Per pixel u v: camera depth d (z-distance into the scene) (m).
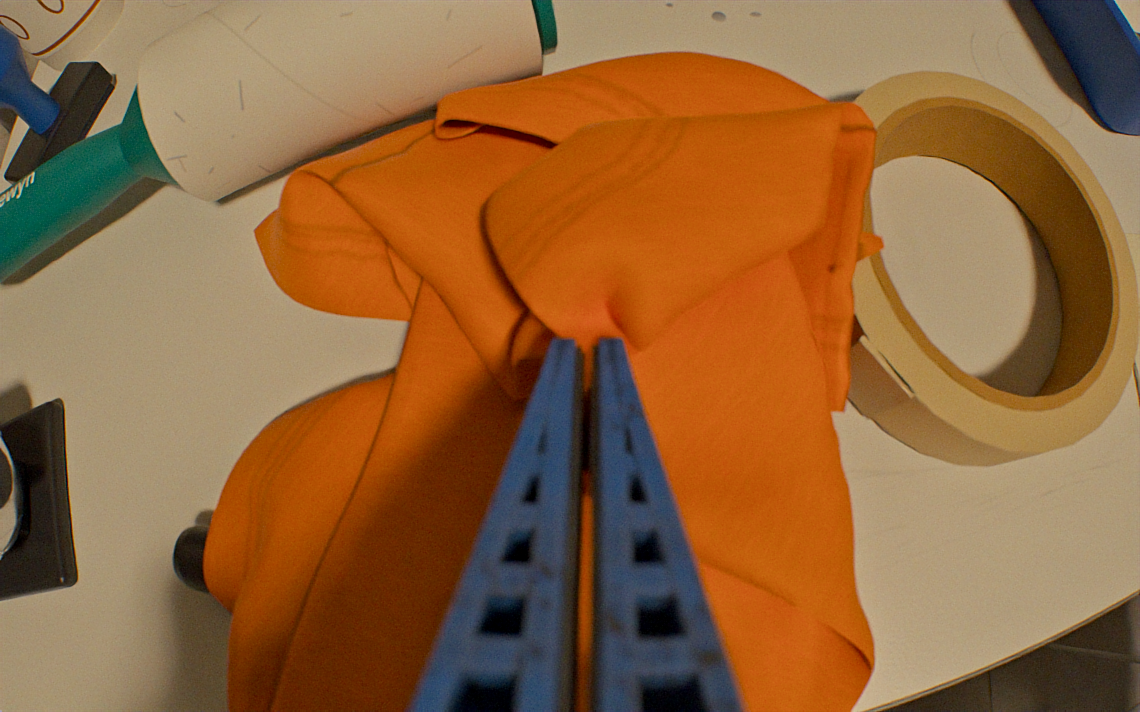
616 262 0.097
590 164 0.108
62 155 0.134
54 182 0.133
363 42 0.126
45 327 0.163
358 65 0.129
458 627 0.053
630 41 0.170
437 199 0.122
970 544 0.126
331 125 0.141
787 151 0.108
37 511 0.137
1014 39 0.165
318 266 0.136
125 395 0.153
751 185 0.105
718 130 0.111
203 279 0.160
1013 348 0.137
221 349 0.154
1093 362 0.111
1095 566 0.119
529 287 0.100
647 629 0.059
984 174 0.149
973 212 0.148
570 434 0.078
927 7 0.170
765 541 0.102
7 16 0.152
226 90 0.124
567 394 0.085
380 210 0.120
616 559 0.059
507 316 0.121
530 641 0.051
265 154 0.141
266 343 0.153
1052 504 0.126
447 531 0.111
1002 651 0.118
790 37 0.168
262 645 0.100
